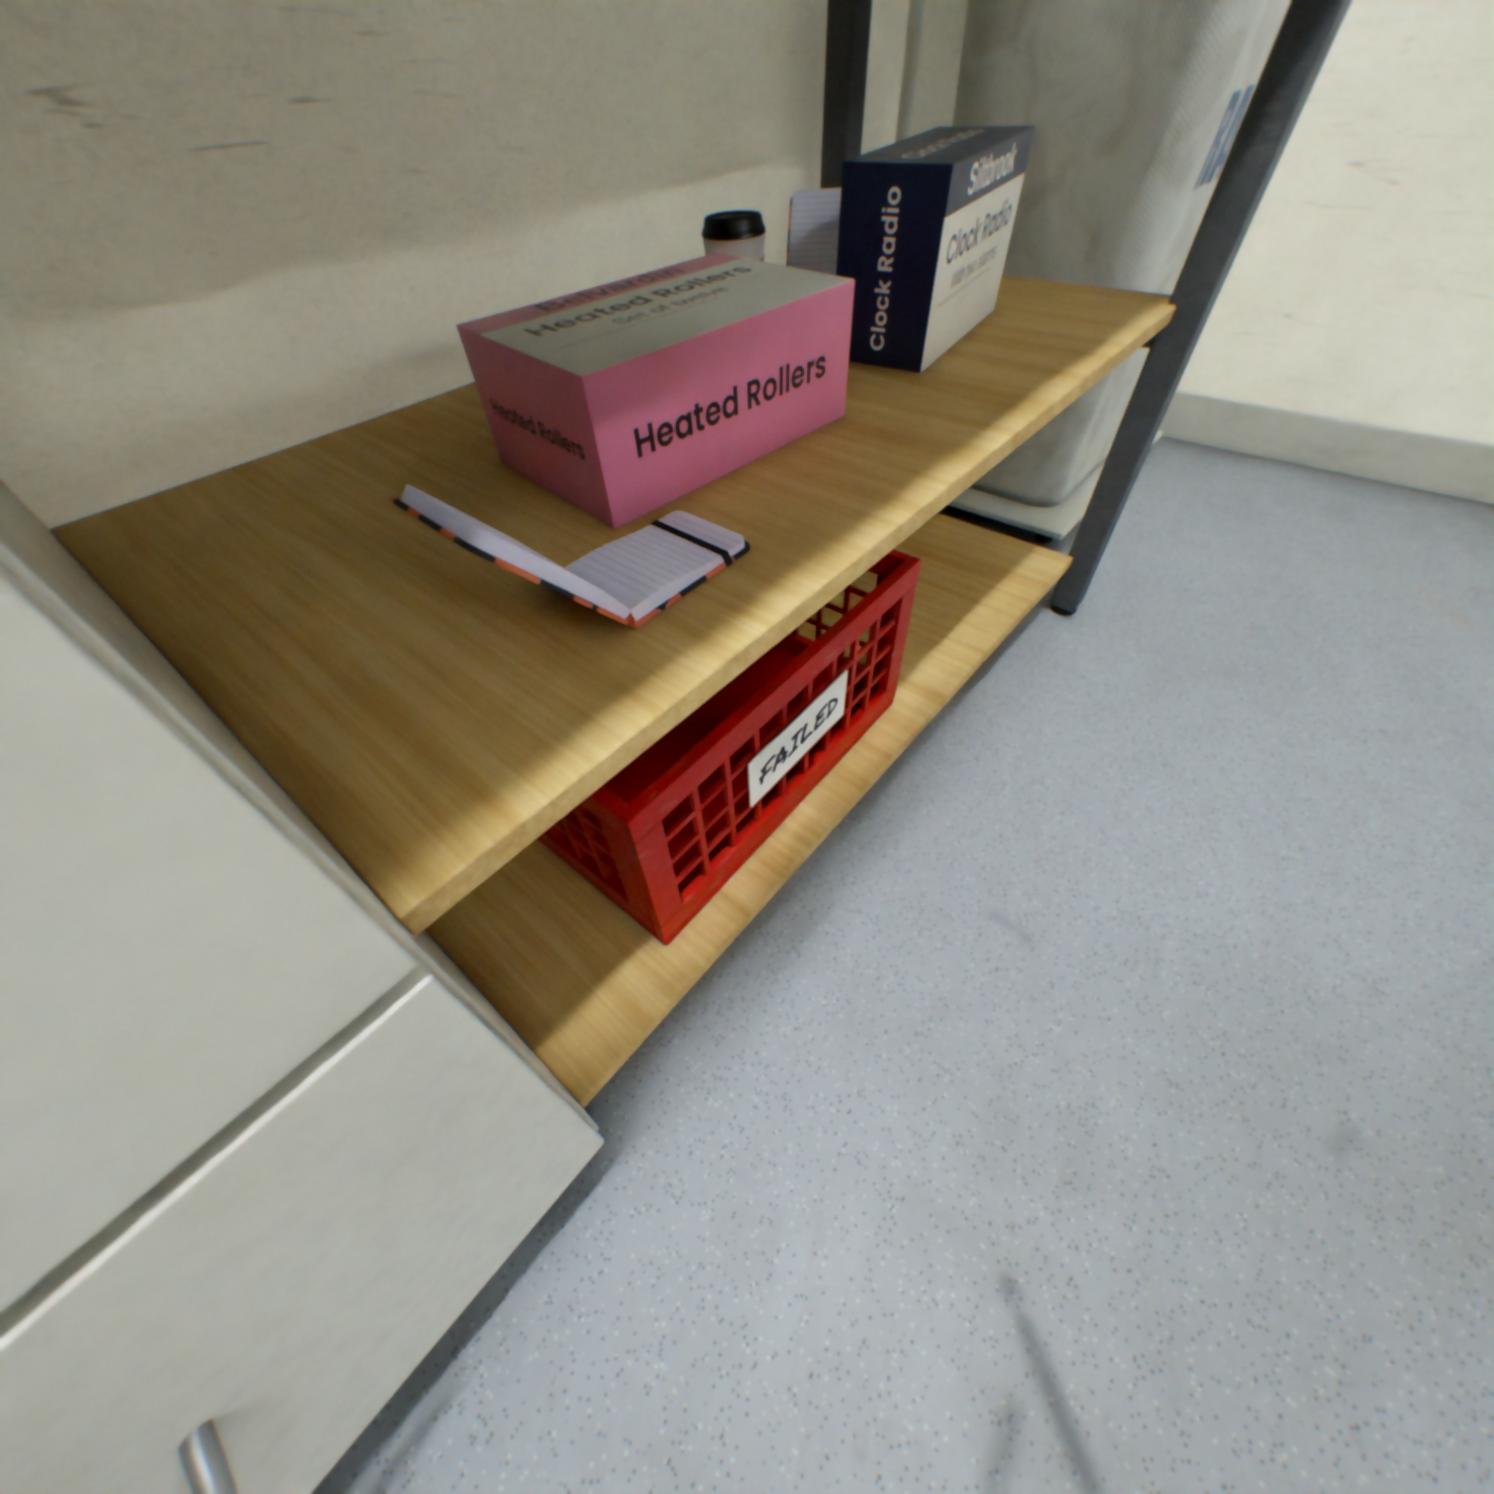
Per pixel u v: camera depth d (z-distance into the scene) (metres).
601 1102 0.590
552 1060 0.519
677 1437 0.451
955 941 0.677
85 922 0.135
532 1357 0.481
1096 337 0.672
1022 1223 0.519
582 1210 0.538
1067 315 0.723
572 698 0.344
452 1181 0.308
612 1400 0.464
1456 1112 0.560
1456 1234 0.508
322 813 0.299
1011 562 0.959
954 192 0.541
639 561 0.408
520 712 0.338
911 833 0.769
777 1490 0.434
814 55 0.833
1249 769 0.811
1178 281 0.712
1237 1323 0.478
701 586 0.408
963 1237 0.515
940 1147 0.555
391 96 0.544
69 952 0.136
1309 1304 0.484
